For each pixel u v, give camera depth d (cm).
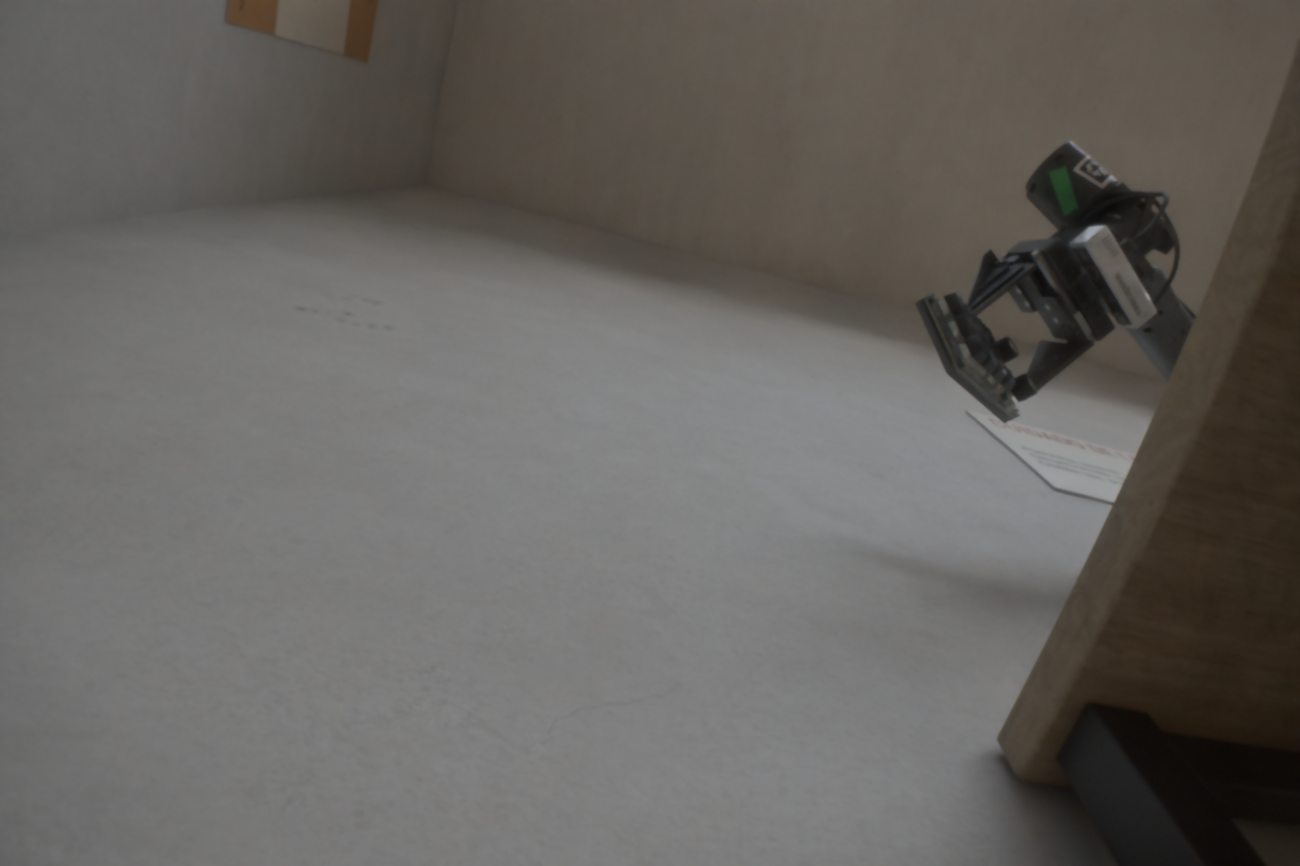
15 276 67.4
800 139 226.2
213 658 31.2
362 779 27.8
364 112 171.3
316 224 127.3
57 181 84.1
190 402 53.0
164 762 25.7
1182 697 34.8
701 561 50.7
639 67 219.9
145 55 93.3
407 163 209.7
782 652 43.1
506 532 47.8
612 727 34.0
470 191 231.5
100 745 25.4
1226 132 223.1
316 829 25.2
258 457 48.4
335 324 78.5
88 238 85.7
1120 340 245.3
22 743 24.3
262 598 35.8
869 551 59.2
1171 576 32.6
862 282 240.0
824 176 229.6
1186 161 226.3
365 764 28.5
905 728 39.2
